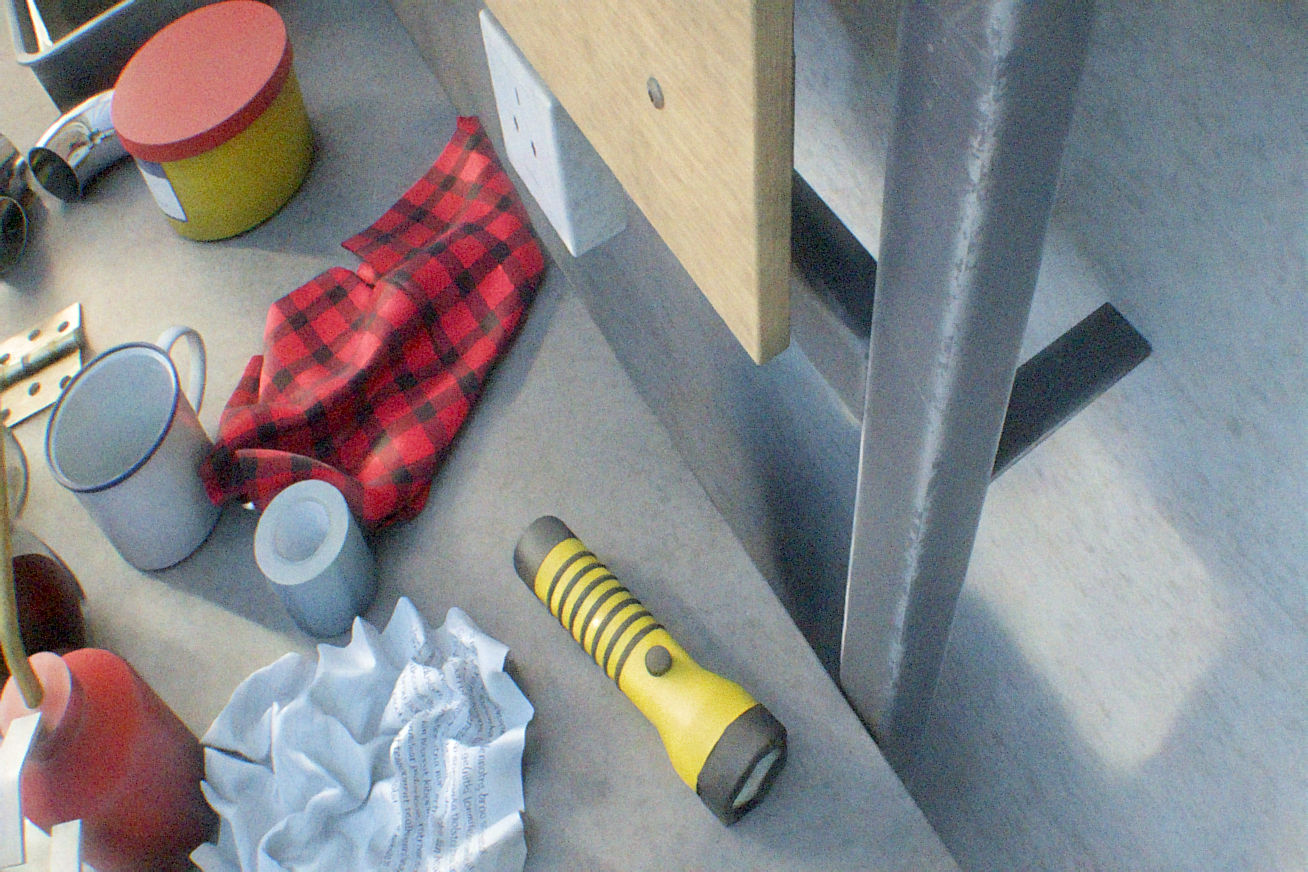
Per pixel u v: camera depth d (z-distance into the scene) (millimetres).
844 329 383
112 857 434
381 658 519
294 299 653
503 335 638
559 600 529
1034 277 322
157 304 668
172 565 568
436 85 778
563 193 491
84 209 718
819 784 515
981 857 902
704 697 489
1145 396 471
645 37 332
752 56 278
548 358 644
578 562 534
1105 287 464
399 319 619
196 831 475
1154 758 589
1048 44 250
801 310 406
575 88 414
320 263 685
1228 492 447
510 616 557
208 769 480
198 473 556
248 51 666
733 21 277
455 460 606
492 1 465
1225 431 433
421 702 507
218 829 493
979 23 241
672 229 385
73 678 407
